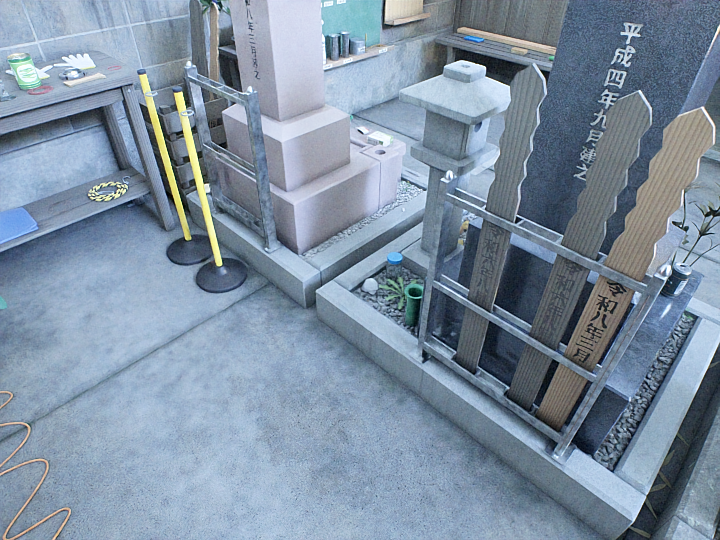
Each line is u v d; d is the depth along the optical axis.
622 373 1.160
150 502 1.291
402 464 1.390
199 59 2.260
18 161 2.035
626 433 1.334
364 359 1.693
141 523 1.247
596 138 0.970
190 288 1.972
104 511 1.269
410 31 3.512
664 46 0.811
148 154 2.029
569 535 1.238
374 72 3.422
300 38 1.653
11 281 1.989
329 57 3.023
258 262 2.007
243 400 1.553
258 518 1.264
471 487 1.338
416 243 1.880
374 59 3.358
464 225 2.118
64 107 1.713
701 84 0.858
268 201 1.791
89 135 2.203
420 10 3.440
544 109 1.021
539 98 0.829
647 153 0.913
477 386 1.359
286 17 1.572
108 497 1.299
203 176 2.619
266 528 1.245
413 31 3.536
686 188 1.354
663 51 0.816
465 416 1.433
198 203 2.202
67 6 1.911
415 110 3.526
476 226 1.237
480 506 1.297
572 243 0.928
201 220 2.262
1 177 2.015
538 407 1.272
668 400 1.384
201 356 1.693
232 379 1.617
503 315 1.200
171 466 1.373
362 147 2.240
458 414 1.455
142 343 1.735
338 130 1.894
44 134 2.072
